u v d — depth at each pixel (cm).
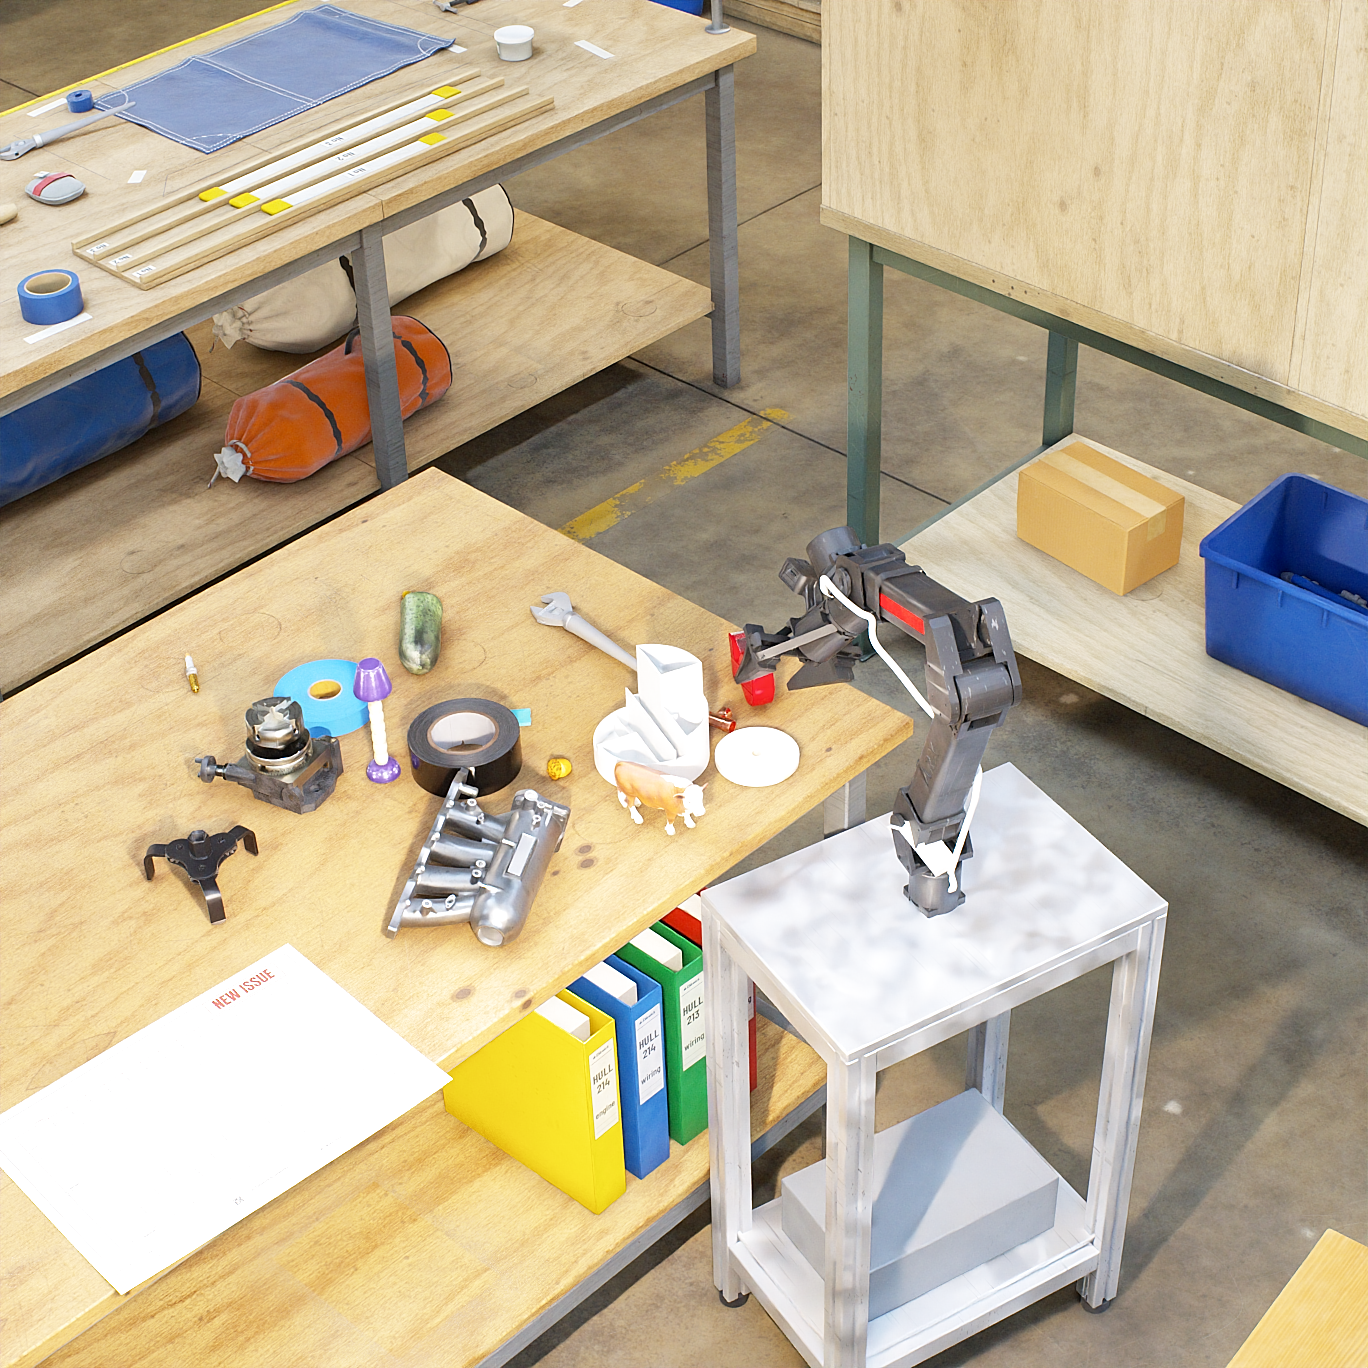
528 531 338.2
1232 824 405.0
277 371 499.6
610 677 310.4
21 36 714.1
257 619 323.7
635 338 504.5
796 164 616.0
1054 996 374.4
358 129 445.4
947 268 380.6
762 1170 348.5
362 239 431.3
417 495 346.8
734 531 481.3
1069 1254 316.1
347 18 495.8
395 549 335.9
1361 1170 342.9
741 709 304.1
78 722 307.1
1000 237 369.8
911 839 277.0
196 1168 245.9
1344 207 322.1
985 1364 319.2
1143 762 419.1
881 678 441.2
